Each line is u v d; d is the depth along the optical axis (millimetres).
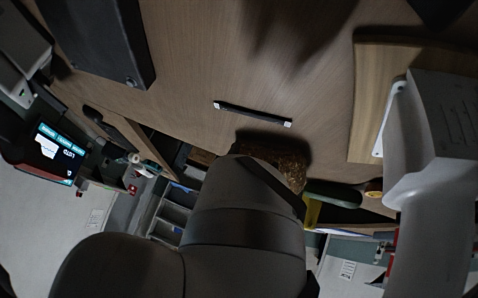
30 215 532
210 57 176
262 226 74
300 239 79
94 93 386
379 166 227
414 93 74
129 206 2699
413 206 82
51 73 367
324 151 259
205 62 185
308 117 205
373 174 256
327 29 103
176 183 2684
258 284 53
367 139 168
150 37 170
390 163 107
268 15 113
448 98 51
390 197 110
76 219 998
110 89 330
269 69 164
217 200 94
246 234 71
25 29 135
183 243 81
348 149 204
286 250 68
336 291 1117
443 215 52
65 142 699
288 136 262
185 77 221
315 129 220
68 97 532
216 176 115
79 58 195
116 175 1514
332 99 164
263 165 126
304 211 92
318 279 1458
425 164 59
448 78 53
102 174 1271
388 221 1000
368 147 179
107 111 484
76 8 105
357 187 331
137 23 143
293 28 115
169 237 2615
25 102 262
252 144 286
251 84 193
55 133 611
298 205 91
